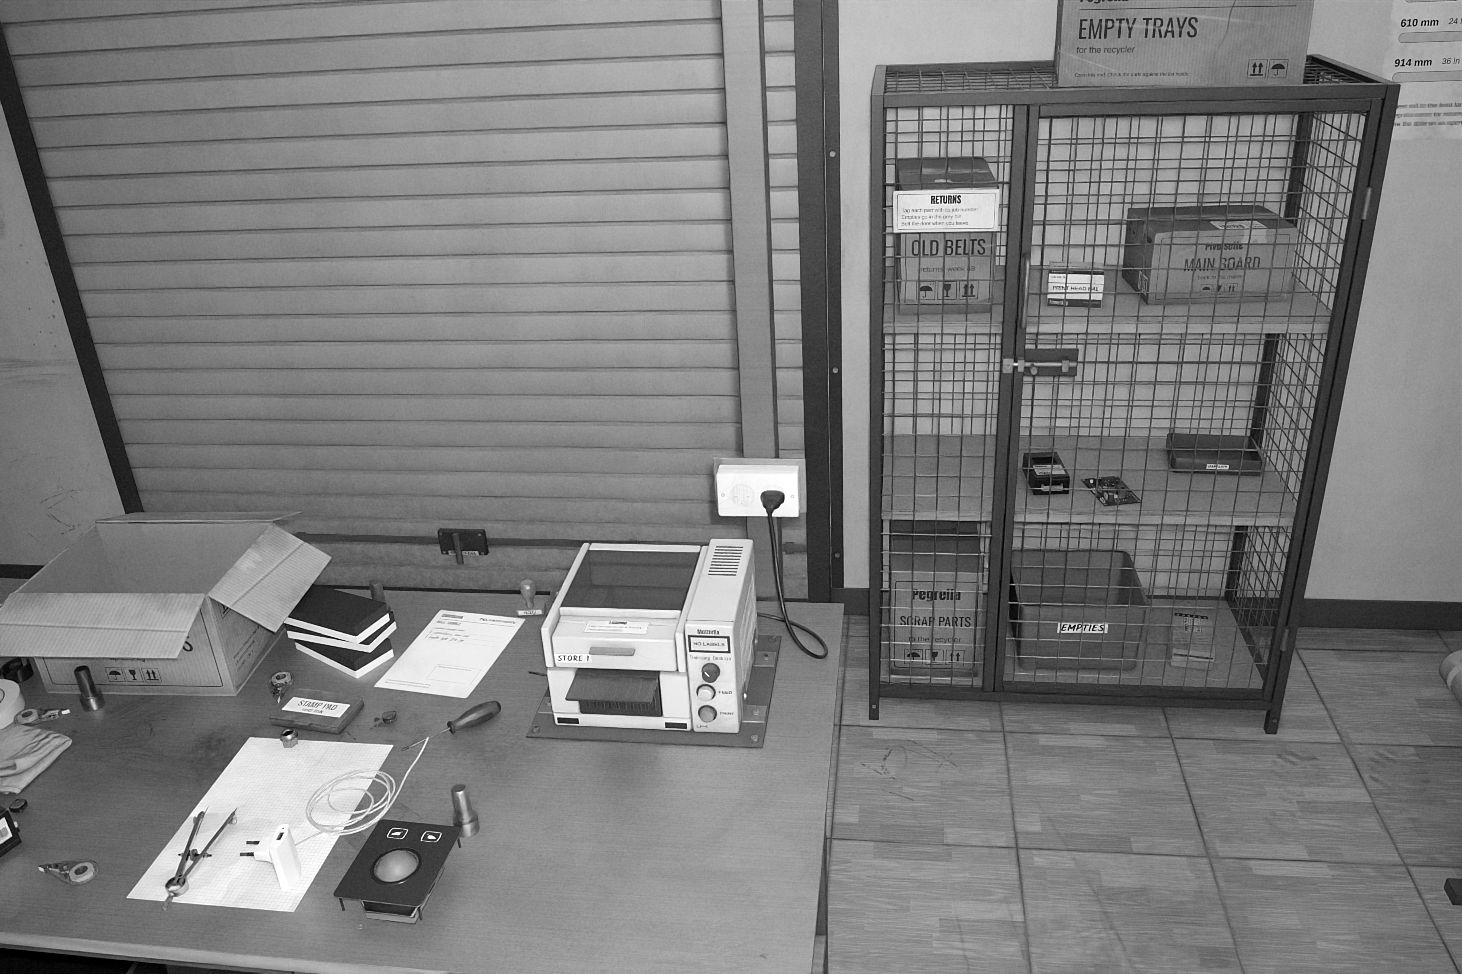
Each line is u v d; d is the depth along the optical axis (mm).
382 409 3211
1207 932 2275
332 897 1327
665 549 1687
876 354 2497
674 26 2668
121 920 1307
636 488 3219
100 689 1704
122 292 3162
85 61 2877
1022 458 2901
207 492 3427
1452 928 2245
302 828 1431
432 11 2718
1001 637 2772
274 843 1315
